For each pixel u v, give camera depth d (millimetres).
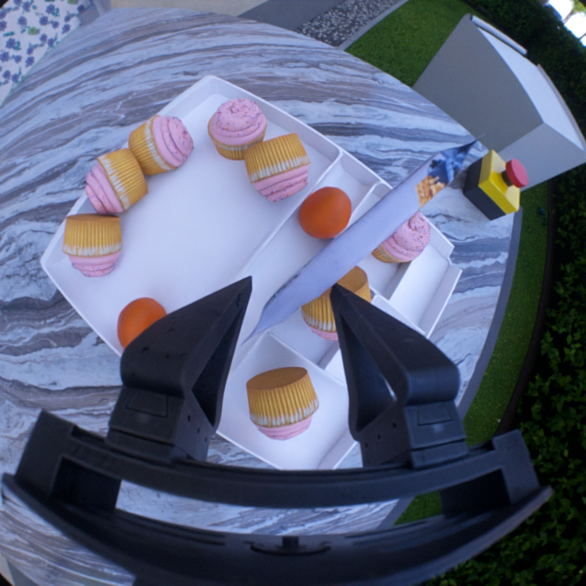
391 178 260
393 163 262
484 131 515
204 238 223
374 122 265
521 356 1121
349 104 262
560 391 828
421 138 274
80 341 200
